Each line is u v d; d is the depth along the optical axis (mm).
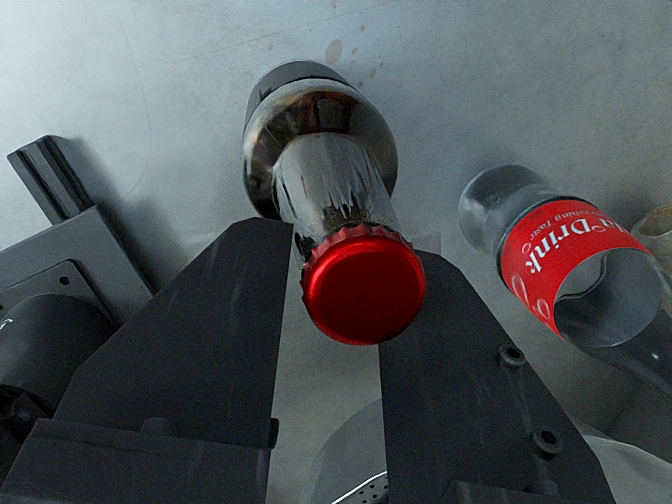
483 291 400
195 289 121
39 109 324
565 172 371
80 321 322
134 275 340
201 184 350
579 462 109
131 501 77
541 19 332
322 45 325
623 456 277
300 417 427
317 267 120
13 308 331
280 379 412
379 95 340
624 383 445
